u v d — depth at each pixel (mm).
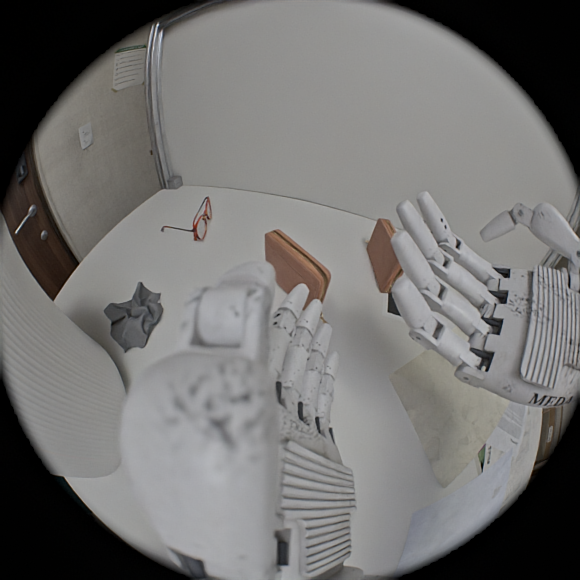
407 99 214
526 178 168
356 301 307
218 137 397
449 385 221
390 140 302
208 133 390
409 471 150
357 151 348
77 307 243
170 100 302
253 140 390
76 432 59
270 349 95
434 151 276
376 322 286
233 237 379
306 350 127
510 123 105
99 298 265
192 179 522
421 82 168
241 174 475
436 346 77
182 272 317
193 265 328
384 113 260
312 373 121
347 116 293
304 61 208
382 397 218
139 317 223
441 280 89
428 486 128
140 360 217
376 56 157
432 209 90
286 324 115
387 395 219
